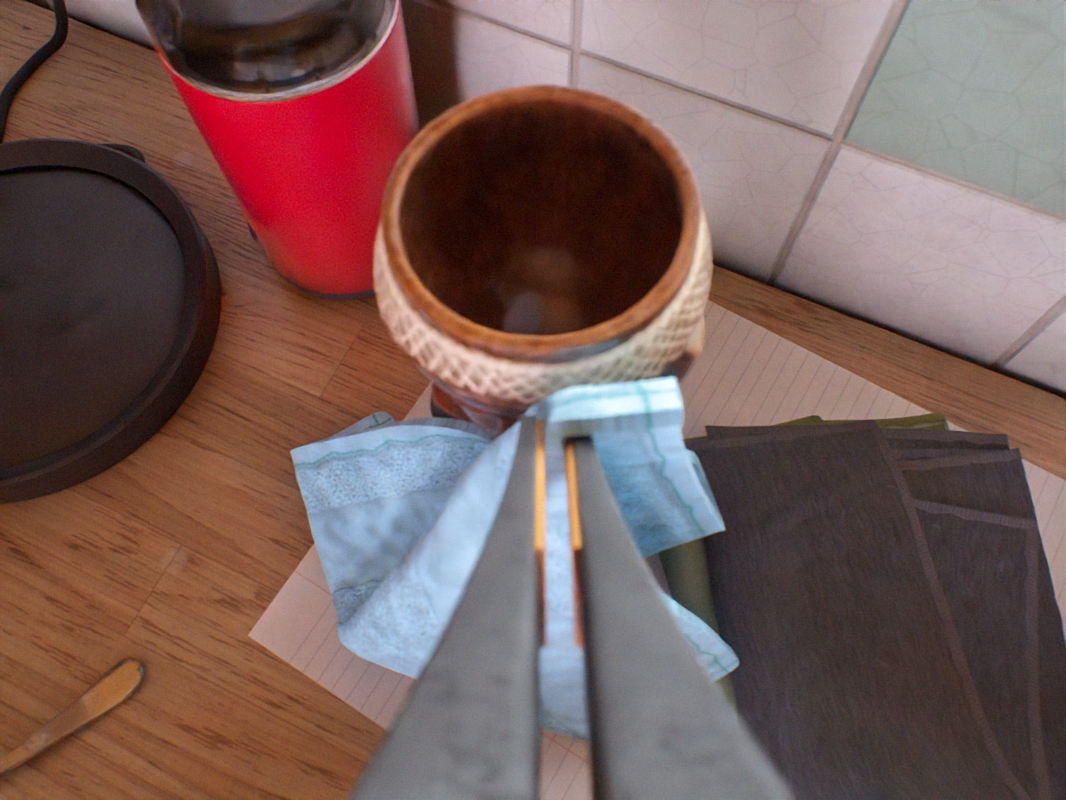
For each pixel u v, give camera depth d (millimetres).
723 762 91
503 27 365
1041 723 338
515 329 259
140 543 382
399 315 210
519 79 386
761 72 326
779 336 416
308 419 403
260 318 424
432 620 260
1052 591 359
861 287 405
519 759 94
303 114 306
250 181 344
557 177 248
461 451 321
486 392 206
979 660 347
